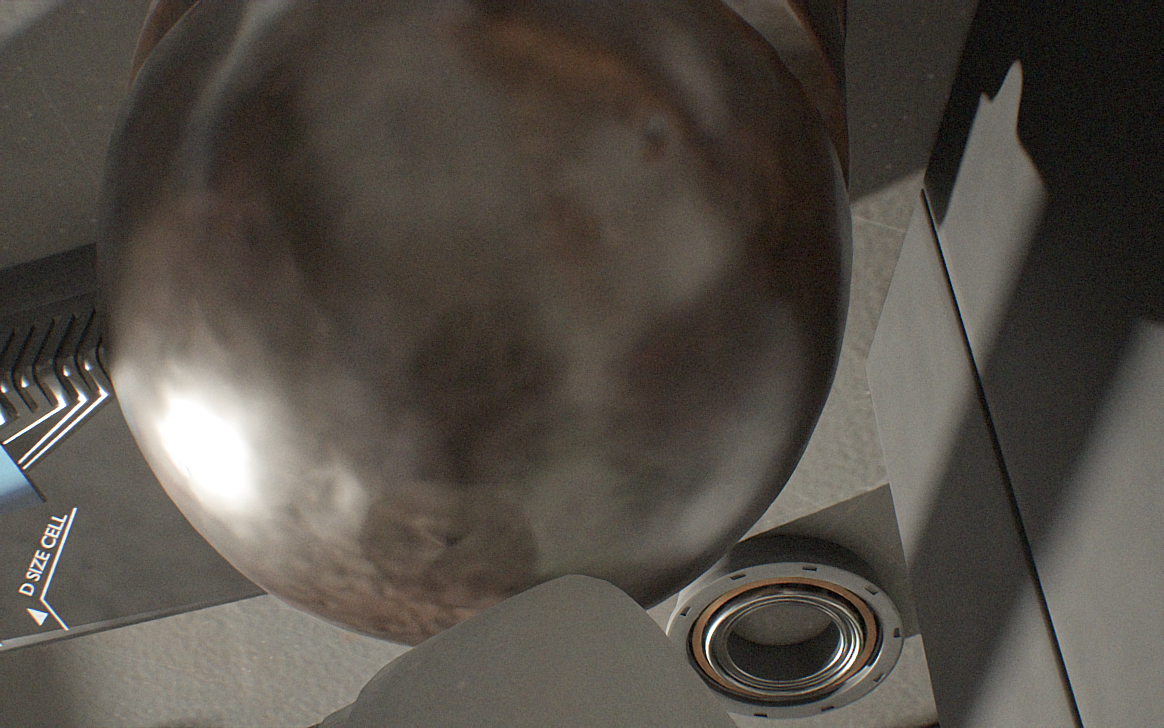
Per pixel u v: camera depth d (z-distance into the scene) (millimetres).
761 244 97
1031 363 136
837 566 211
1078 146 130
